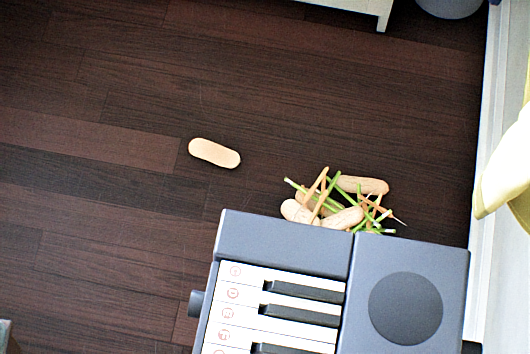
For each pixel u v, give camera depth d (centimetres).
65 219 181.3
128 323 173.2
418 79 198.8
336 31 202.9
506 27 194.0
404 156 190.8
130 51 198.2
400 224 184.4
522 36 178.3
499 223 170.1
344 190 185.3
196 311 107.2
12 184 183.9
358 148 191.1
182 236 181.1
